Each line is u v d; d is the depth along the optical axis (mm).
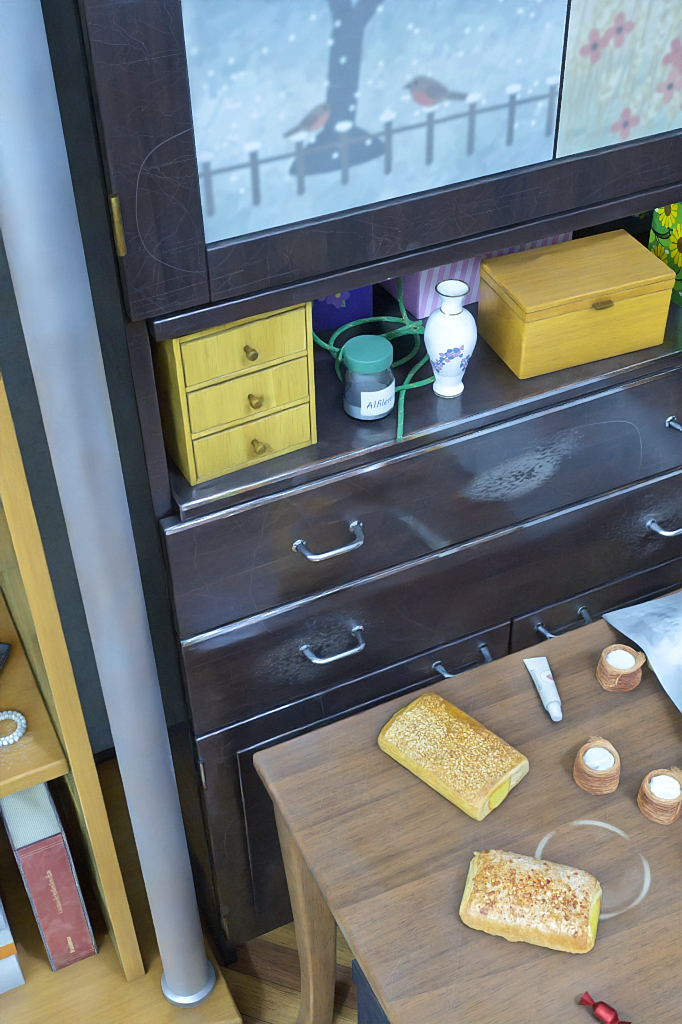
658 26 1086
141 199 961
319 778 1281
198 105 943
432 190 1084
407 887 1183
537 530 1421
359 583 1338
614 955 1126
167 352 1104
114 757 1925
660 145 1159
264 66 948
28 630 1305
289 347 1143
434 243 1111
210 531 1200
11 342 1439
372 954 1131
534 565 1457
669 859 1200
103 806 1398
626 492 1451
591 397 1324
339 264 1079
